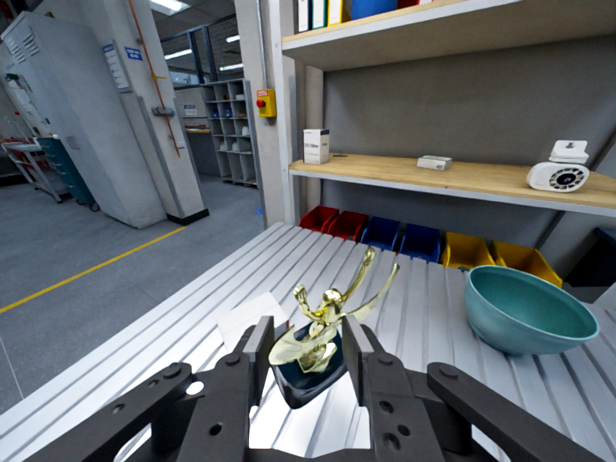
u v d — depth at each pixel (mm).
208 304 474
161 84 1861
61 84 1610
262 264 604
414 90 879
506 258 870
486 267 419
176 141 2087
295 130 1130
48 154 2600
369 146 1071
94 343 1145
